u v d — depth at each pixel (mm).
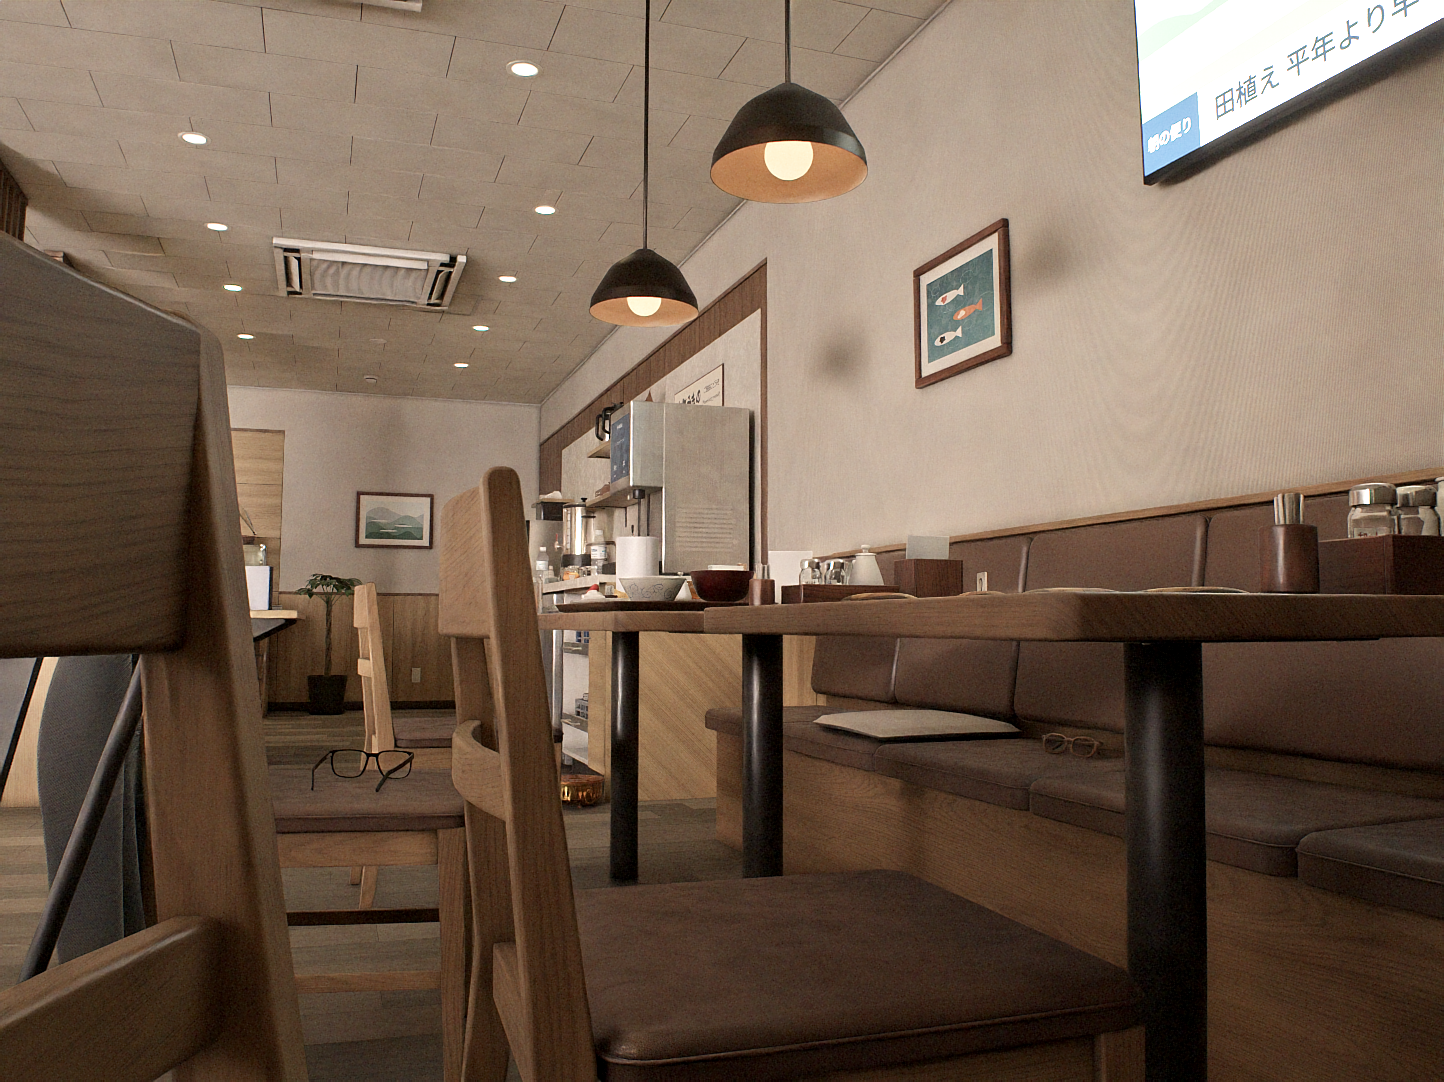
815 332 4264
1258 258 2208
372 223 5304
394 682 9153
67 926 1416
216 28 3511
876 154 3820
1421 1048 1284
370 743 3007
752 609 1164
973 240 3181
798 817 3049
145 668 342
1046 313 2882
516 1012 877
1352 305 1993
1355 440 1982
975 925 950
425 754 2702
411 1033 1883
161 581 332
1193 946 1058
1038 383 2908
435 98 4029
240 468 8884
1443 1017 1260
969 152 3253
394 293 6332
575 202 5055
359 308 6748
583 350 7813
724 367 5215
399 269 5899
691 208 5134
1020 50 3015
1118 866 1818
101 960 287
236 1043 335
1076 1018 788
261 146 4417
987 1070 778
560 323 7108
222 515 356
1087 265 2726
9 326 266
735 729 3388
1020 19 3016
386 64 3772
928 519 3424
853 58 3742
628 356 6924
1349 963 1388
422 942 2437
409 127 4267
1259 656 1979
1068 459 2780
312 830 1579
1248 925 1551
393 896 2851
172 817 339
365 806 1600
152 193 4885
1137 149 2558
